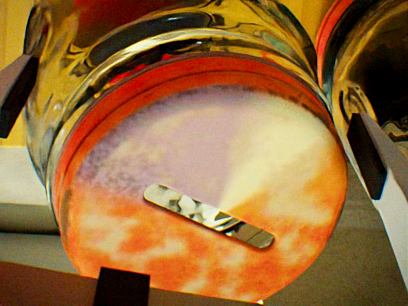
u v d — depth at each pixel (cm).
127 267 18.0
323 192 18.2
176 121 16.5
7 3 27.6
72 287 7.8
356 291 106.1
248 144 17.1
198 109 16.5
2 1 27.5
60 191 17.4
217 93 16.6
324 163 17.8
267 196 17.9
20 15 27.9
